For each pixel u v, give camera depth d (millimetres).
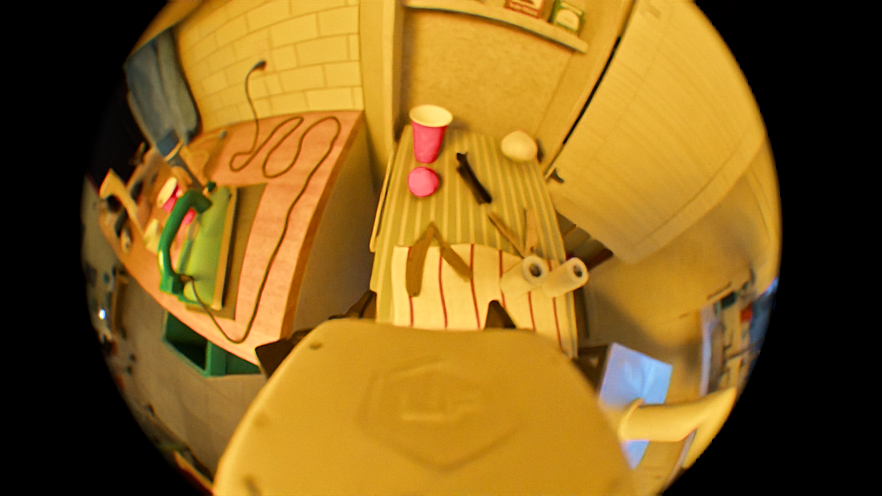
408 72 445
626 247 487
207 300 207
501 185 449
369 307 125
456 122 574
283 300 279
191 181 302
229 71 334
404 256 345
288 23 276
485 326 145
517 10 249
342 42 360
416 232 370
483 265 351
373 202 885
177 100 261
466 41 363
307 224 350
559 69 379
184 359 279
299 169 413
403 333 75
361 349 61
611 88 262
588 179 450
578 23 232
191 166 288
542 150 523
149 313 653
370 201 827
